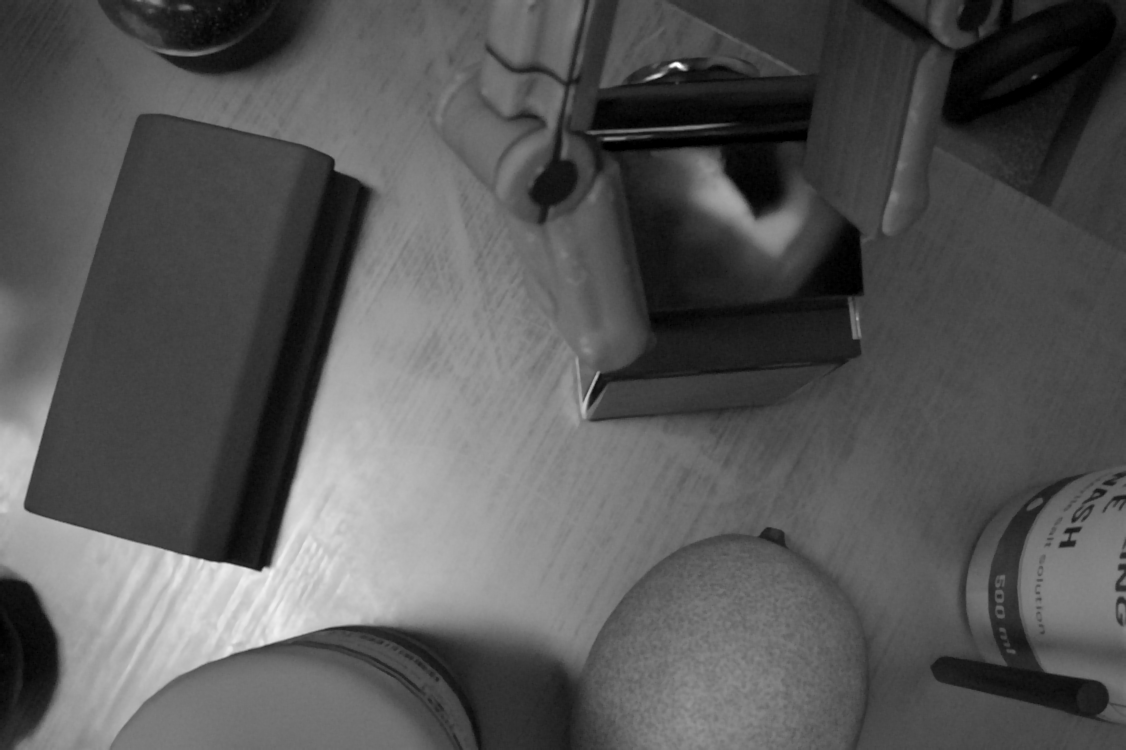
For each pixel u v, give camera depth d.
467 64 0.418
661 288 0.294
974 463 0.405
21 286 0.401
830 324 0.310
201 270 0.368
